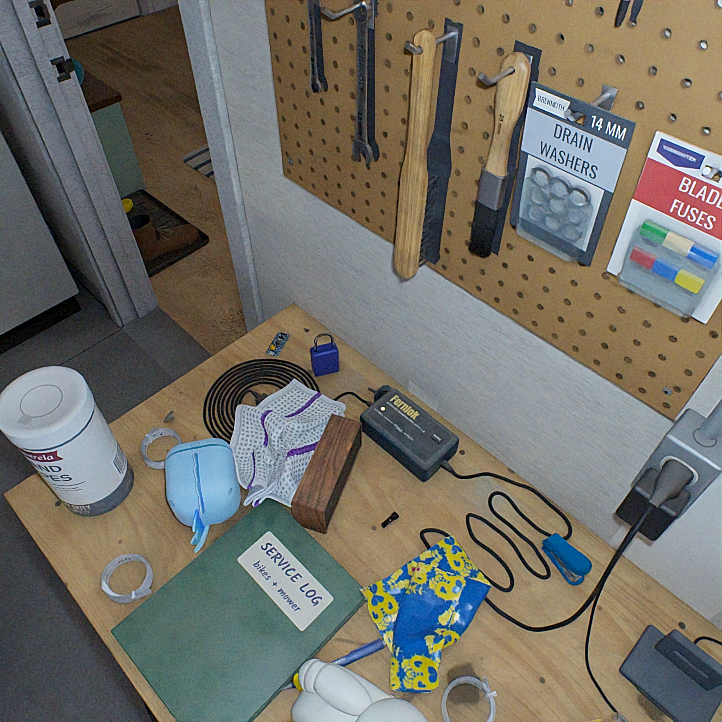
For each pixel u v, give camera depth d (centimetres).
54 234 225.2
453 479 88.8
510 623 76.0
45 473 75.9
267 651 72.2
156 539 83.0
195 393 98.8
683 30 40.3
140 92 346.3
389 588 78.2
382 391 95.5
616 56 44.3
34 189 212.9
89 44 385.9
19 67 157.0
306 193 88.8
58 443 71.0
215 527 84.1
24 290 213.4
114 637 75.0
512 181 57.4
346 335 104.4
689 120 43.2
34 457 72.8
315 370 99.2
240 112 89.6
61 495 80.6
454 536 83.3
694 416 59.3
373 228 77.4
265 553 79.1
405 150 65.5
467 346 81.1
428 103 54.8
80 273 236.7
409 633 72.6
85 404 72.2
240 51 81.3
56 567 80.6
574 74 47.4
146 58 373.4
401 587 78.0
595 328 60.0
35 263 210.7
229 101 90.1
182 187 287.8
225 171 99.7
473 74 54.7
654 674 71.2
